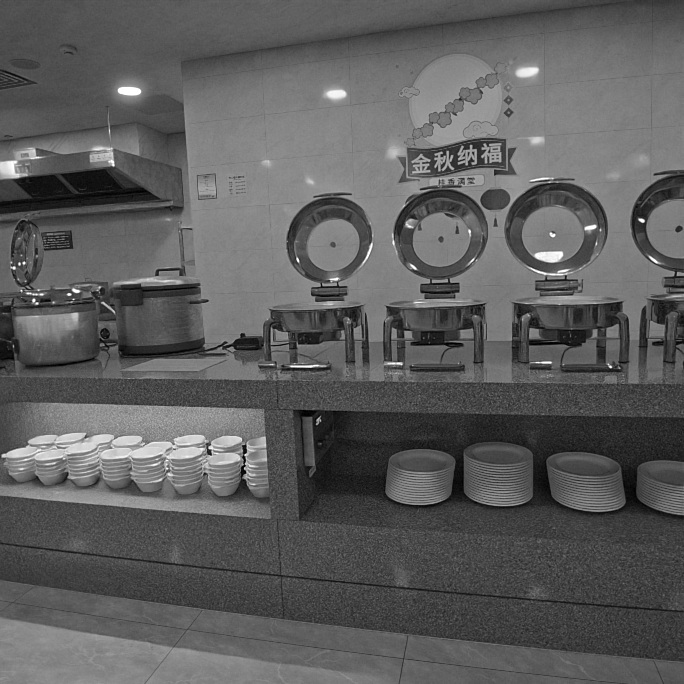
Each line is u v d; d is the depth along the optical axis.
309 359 2.257
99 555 2.173
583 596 1.731
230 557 2.021
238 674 1.738
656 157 3.138
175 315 2.546
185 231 5.826
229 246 3.844
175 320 2.548
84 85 4.094
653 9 3.029
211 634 1.940
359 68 3.460
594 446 2.089
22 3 2.786
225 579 2.041
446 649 1.816
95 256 6.132
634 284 3.265
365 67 3.451
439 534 1.816
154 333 2.515
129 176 4.880
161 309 2.511
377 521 1.905
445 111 3.377
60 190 5.486
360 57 3.449
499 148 3.334
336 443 2.338
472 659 1.762
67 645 1.897
